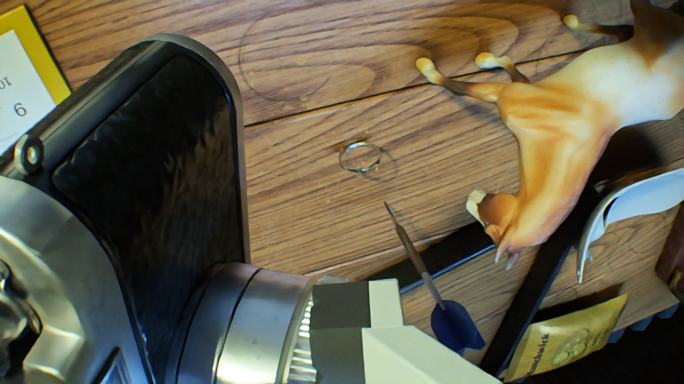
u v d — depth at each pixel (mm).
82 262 77
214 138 116
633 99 304
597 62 309
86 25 302
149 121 99
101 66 320
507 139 465
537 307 590
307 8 342
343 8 349
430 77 373
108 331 83
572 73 316
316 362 88
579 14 409
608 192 558
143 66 108
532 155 311
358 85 388
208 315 113
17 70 297
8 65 293
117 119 94
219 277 122
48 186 78
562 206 296
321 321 88
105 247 82
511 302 624
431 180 466
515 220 303
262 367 108
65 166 82
